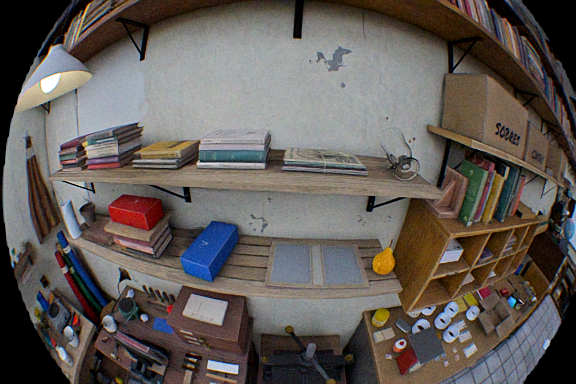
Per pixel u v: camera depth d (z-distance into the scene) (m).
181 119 0.614
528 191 0.748
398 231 0.810
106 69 0.478
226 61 0.544
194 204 0.747
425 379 0.545
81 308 0.796
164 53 0.504
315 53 0.542
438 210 0.564
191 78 0.558
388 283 0.587
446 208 0.580
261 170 0.472
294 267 0.648
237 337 0.709
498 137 0.397
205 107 0.603
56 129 0.529
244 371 0.713
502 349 0.841
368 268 0.660
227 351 0.774
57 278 0.597
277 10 0.473
